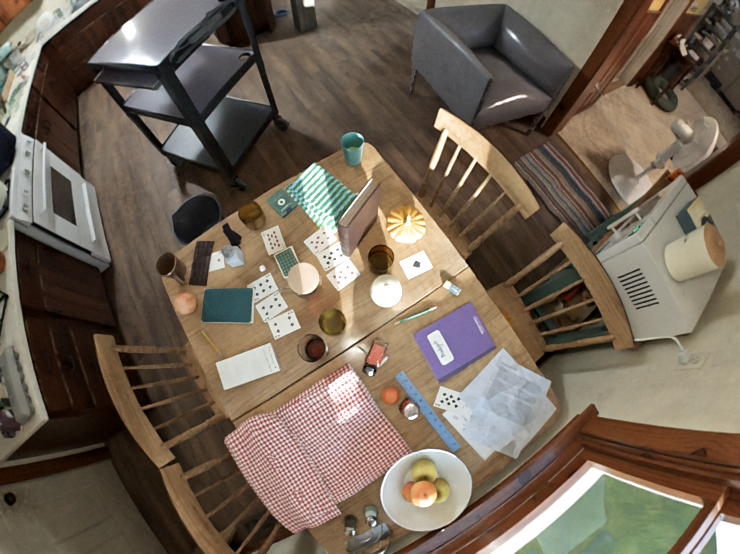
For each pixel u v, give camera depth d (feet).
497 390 3.087
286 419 2.952
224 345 3.176
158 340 5.580
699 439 1.263
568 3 3.962
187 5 3.388
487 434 2.978
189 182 6.414
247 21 3.907
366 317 3.266
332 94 7.001
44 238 3.929
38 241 3.815
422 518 2.610
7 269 2.811
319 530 2.720
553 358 5.125
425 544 2.393
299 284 2.922
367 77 7.160
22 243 3.299
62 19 4.779
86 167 6.628
